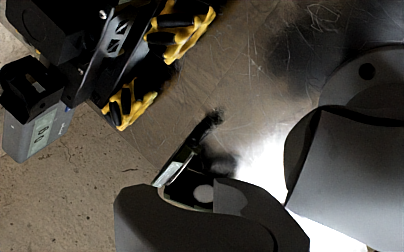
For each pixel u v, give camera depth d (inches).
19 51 21.57
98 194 36.47
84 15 7.74
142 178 41.07
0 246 28.36
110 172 38.92
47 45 7.67
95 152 39.26
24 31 7.81
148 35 9.11
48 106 10.51
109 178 38.39
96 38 7.77
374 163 4.92
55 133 28.06
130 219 4.97
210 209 13.06
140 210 5.31
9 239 29.06
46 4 7.25
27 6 7.22
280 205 5.58
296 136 6.68
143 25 9.52
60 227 32.16
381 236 5.28
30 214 31.23
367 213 5.18
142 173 41.50
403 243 5.11
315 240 14.01
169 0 8.49
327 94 9.45
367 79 8.43
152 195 6.15
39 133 24.68
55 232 31.63
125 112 11.73
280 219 5.02
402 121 6.38
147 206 5.49
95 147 39.65
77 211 34.03
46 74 10.35
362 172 5.07
